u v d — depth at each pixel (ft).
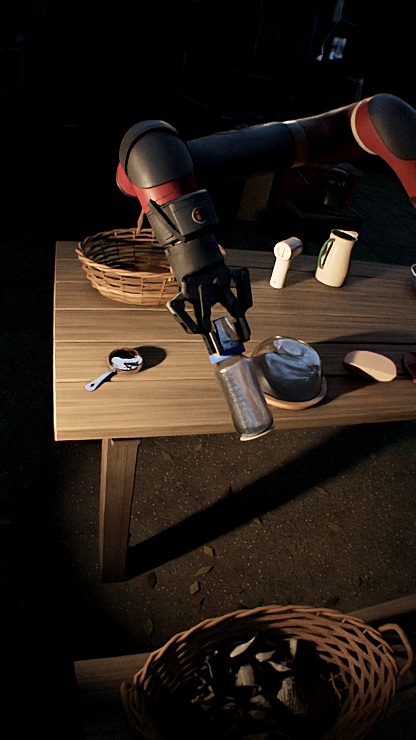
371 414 3.437
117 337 3.553
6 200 11.099
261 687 2.471
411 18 18.712
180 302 2.262
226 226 12.572
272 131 2.615
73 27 17.077
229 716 2.446
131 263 4.408
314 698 2.631
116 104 19.635
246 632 2.634
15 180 10.855
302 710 2.425
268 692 2.591
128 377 3.224
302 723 2.397
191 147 2.542
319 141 2.692
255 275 4.831
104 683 2.516
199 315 2.316
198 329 2.284
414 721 2.594
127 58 18.423
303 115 12.283
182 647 2.400
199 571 4.803
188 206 2.034
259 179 12.609
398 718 2.602
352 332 4.311
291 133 2.643
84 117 19.614
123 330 3.638
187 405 3.122
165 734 2.269
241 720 2.428
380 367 3.579
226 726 2.333
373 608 3.246
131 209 12.334
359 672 2.836
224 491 5.731
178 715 2.425
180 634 2.380
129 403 3.029
